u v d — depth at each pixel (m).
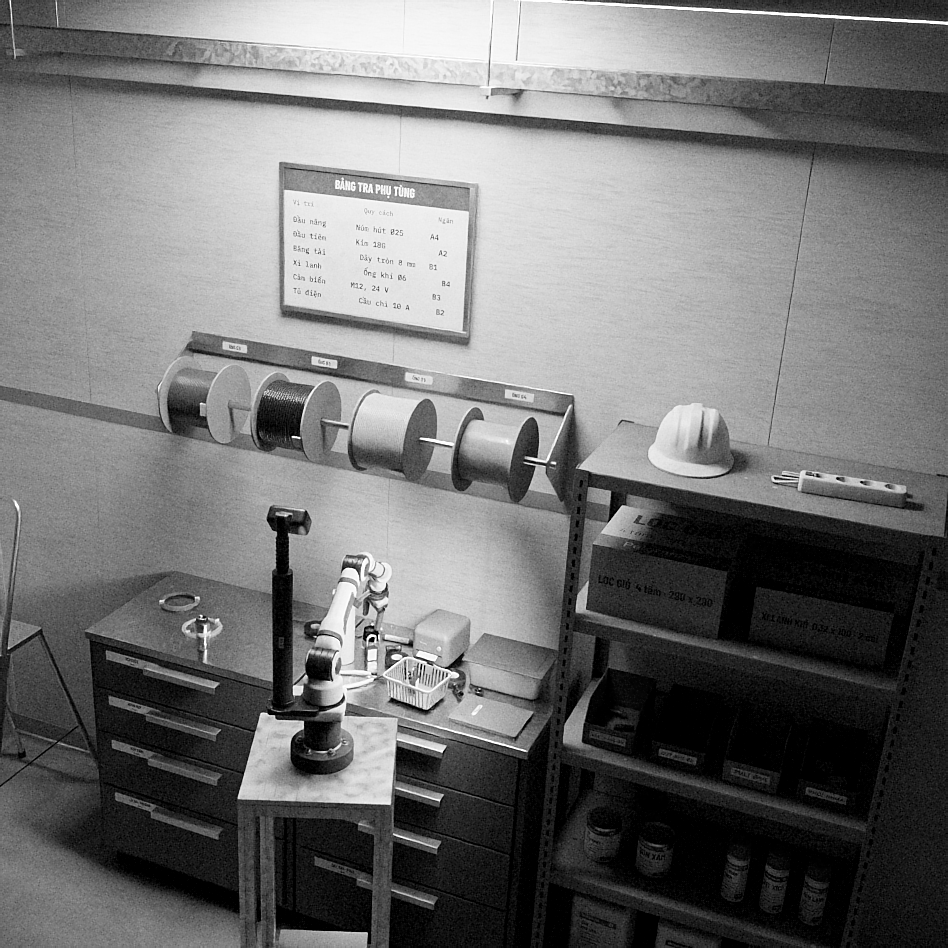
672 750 3.327
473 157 3.391
